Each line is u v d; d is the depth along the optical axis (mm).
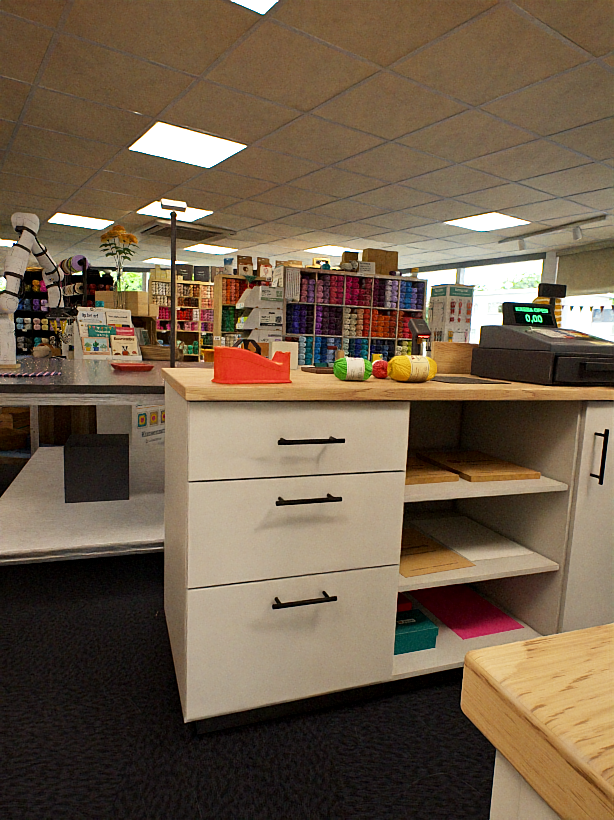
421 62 2343
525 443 1821
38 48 2355
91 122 3168
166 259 8831
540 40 2139
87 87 2714
